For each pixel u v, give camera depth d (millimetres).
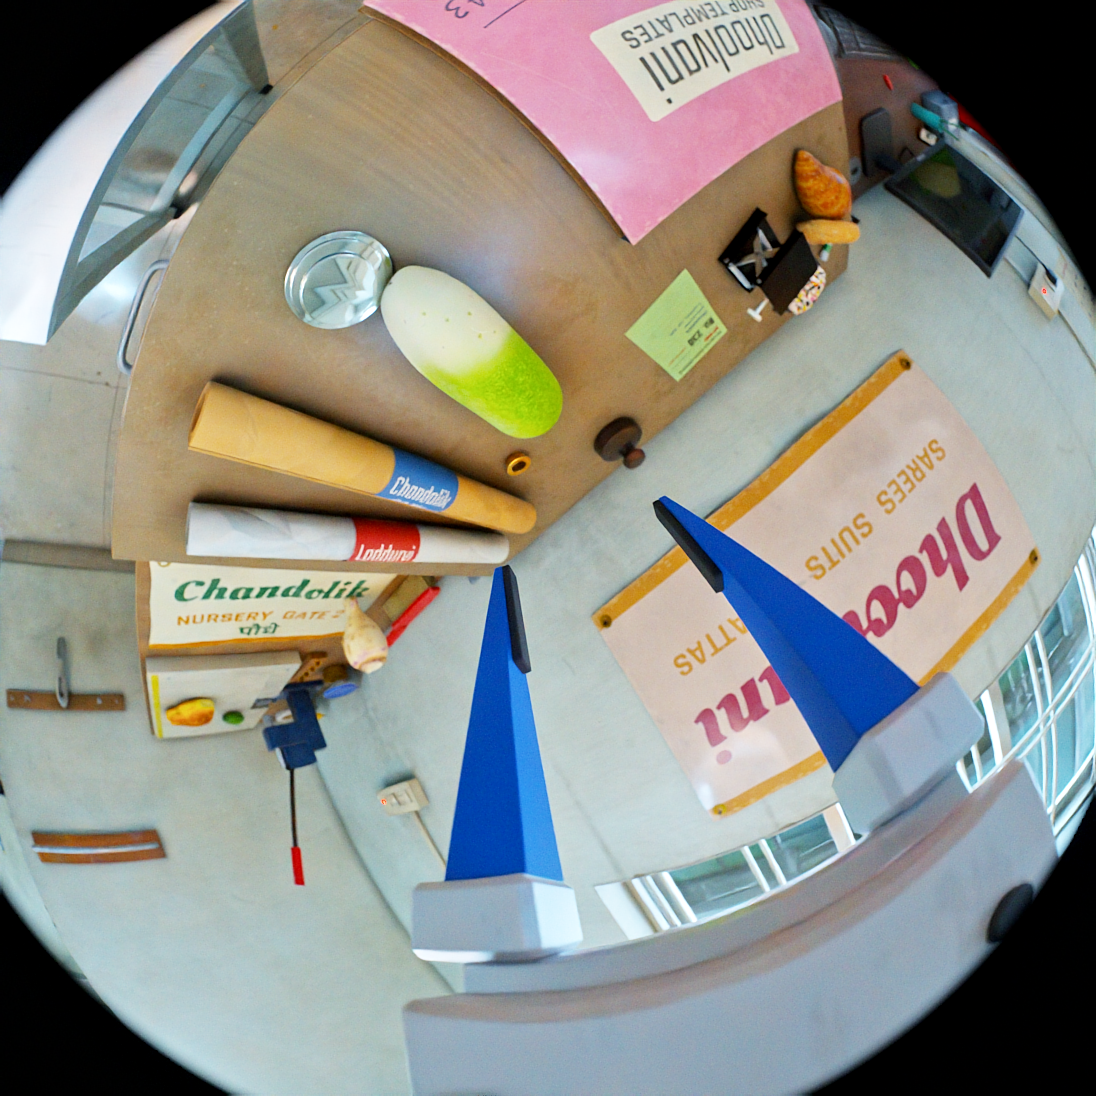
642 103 131
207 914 505
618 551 649
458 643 836
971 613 286
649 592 606
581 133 151
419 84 100
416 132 131
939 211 154
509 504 498
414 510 469
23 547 582
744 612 62
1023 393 195
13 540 537
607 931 550
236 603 542
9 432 357
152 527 259
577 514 699
